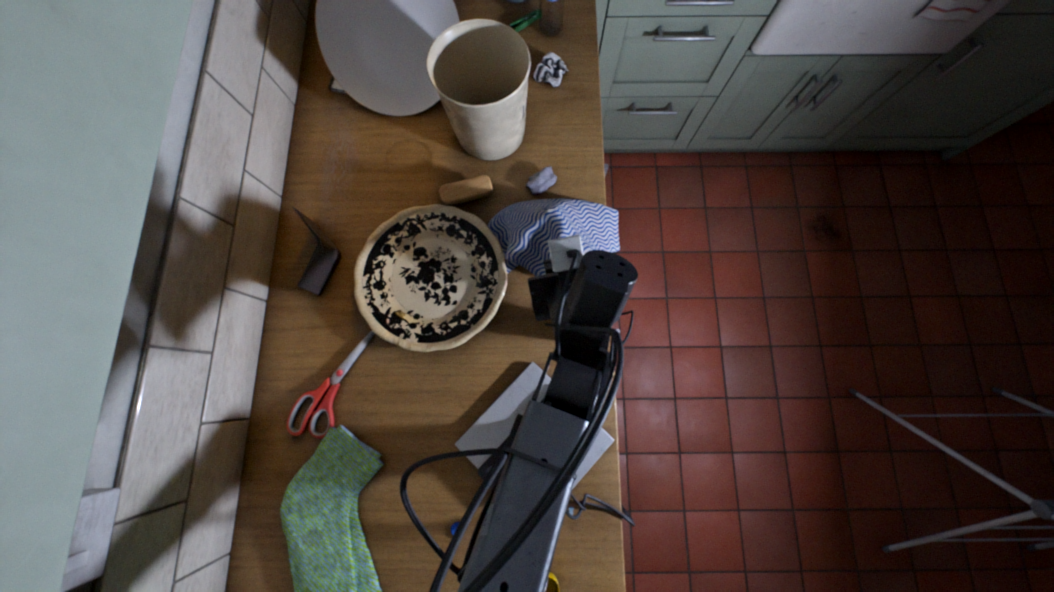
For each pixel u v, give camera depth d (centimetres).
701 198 172.7
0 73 13.1
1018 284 164.2
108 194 16.4
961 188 173.8
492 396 67.0
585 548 61.9
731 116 147.8
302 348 68.7
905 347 158.5
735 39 114.1
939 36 110.8
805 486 147.3
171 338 51.8
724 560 141.9
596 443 64.2
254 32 67.6
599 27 110.0
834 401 154.0
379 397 66.9
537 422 34.9
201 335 56.5
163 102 18.8
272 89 72.2
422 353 68.5
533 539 30.3
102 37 16.2
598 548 61.9
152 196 50.4
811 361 157.4
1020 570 141.2
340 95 79.9
